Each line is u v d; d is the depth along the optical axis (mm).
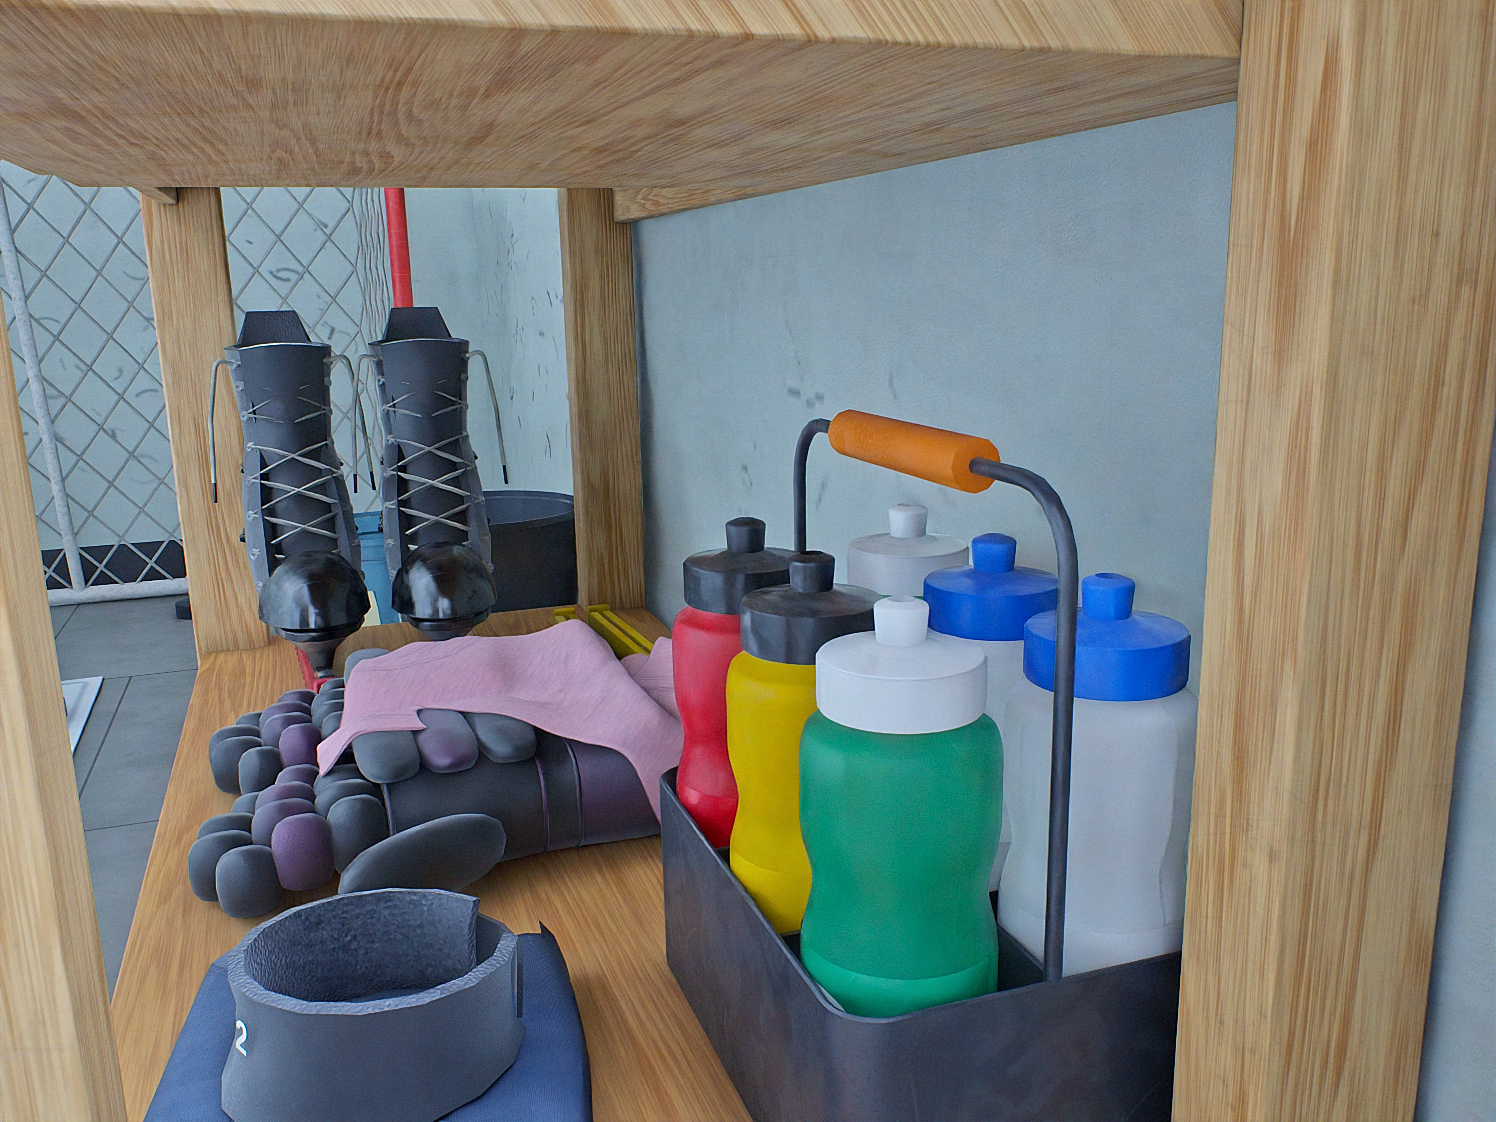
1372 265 354
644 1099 568
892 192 774
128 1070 597
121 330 2380
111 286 2171
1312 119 350
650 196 1182
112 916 1195
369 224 2130
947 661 437
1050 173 612
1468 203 361
